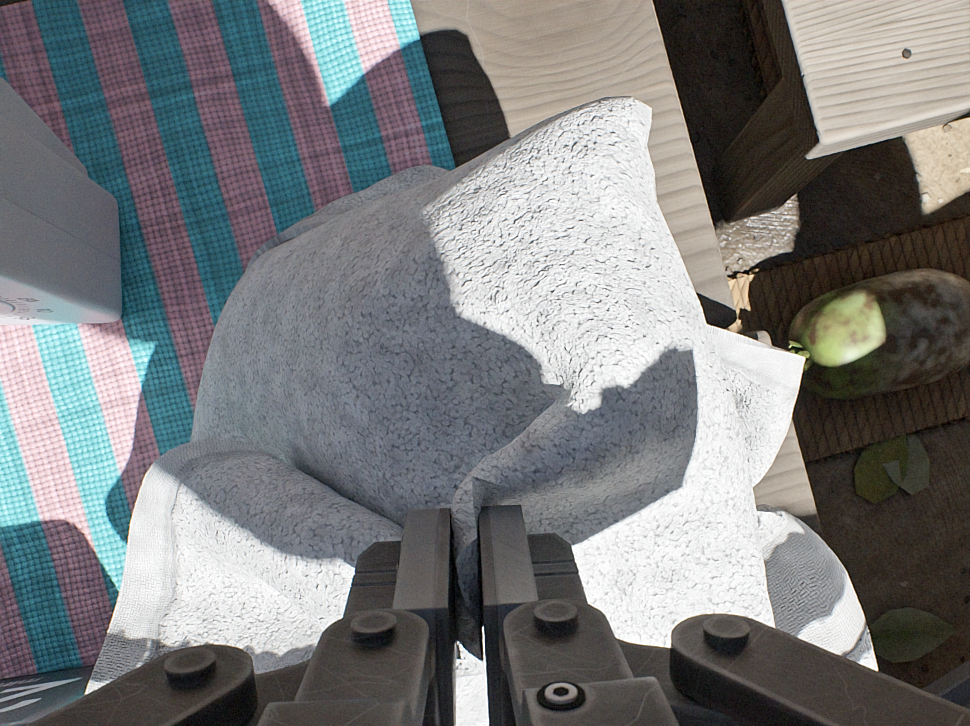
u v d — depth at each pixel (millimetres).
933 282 795
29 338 241
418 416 156
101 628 242
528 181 149
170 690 91
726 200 844
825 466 878
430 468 158
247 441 209
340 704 80
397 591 114
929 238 877
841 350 763
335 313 161
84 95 242
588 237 144
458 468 157
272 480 173
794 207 876
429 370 152
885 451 877
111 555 242
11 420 241
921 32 545
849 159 881
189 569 197
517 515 138
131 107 243
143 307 243
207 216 245
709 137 870
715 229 870
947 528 888
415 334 151
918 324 774
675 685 99
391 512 168
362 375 159
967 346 799
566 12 255
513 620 104
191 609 196
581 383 136
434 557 123
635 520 156
